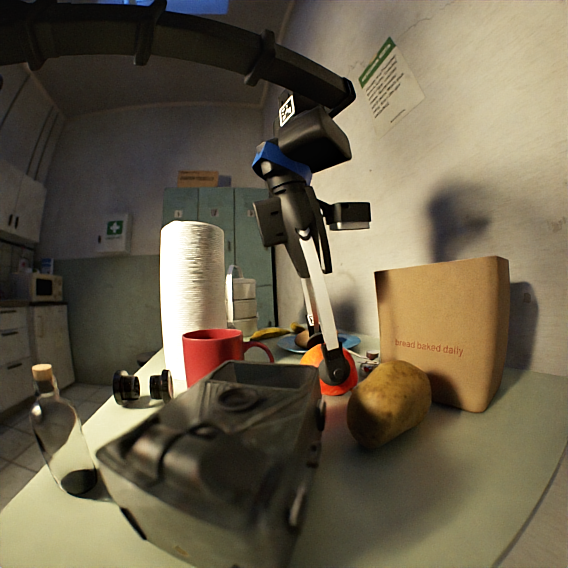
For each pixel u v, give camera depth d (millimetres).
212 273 384
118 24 77
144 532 59
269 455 81
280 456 80
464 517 56
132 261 1919
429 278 222
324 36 725
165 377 249
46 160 1615
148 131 2022
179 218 1678
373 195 625
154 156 2027
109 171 1900
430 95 346
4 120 794
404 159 479
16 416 770
